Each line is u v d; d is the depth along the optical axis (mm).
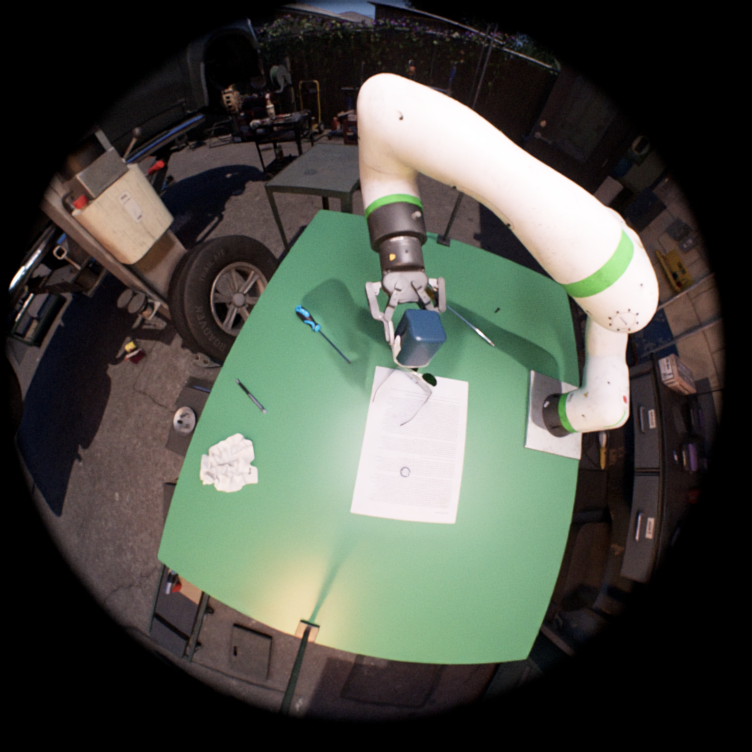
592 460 1041
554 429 555
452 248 861
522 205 197
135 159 736
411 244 314
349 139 1750
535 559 444
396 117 175
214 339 1004
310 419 598
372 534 492
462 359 676
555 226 188
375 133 201
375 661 759
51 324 1563
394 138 198
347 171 990
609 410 372
